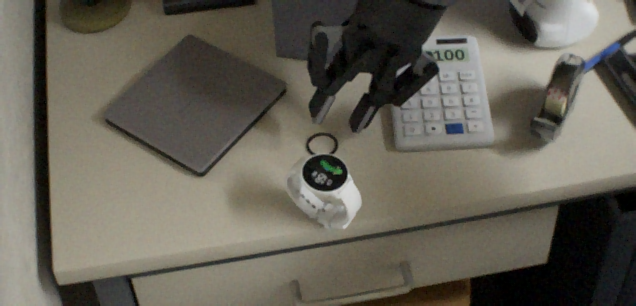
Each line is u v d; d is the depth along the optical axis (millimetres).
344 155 1107
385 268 1182
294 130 1131
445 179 1082
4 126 1009
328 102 1064
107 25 1235
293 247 1120
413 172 1089
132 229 1061
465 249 1182
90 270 1040
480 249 1188
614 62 1148
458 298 1321
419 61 1058
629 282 1348
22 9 1216
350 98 1156
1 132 990
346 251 1145
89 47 1225
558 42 1171
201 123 1124
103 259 1039
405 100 1079
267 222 1059
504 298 1838
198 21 1242
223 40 1220
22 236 1012
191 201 1079
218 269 1130
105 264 1038
